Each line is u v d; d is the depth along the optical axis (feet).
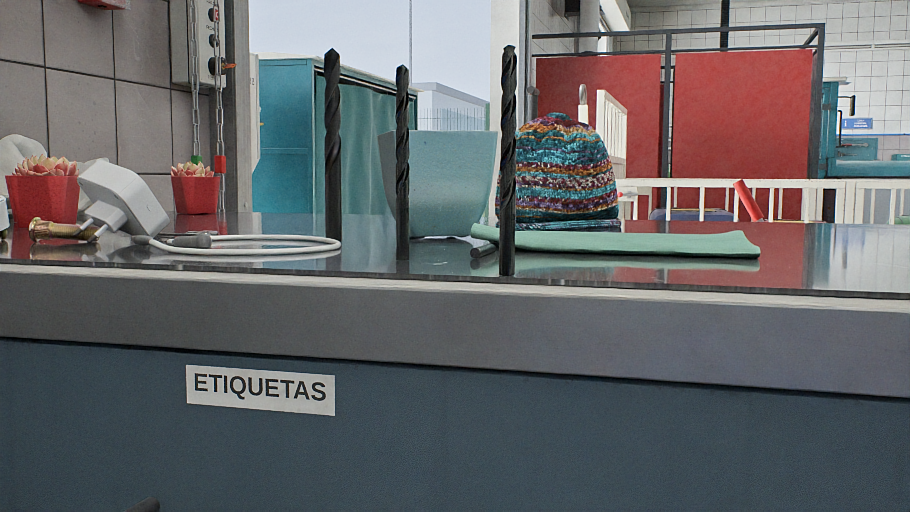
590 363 1.351
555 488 1.402
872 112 38.555
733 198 19.491
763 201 19.326
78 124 5.618
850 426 1.272
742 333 1.285
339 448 1.501
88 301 1.593
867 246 2.184
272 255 1.836
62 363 1.641
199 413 1.570
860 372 1.247
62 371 1.643
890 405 1.255
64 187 2.689
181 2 6.494
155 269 1.658
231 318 1.516
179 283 1.538
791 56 18.896
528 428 1.405
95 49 5.754
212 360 1.553
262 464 1.545
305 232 2.587
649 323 1.321
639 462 1.361
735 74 19.238
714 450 1.328
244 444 1.551
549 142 2.713
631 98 19.890
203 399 1.563
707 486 1.336
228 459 1.563
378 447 1.481
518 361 1.382
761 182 13.547
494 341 1.390
